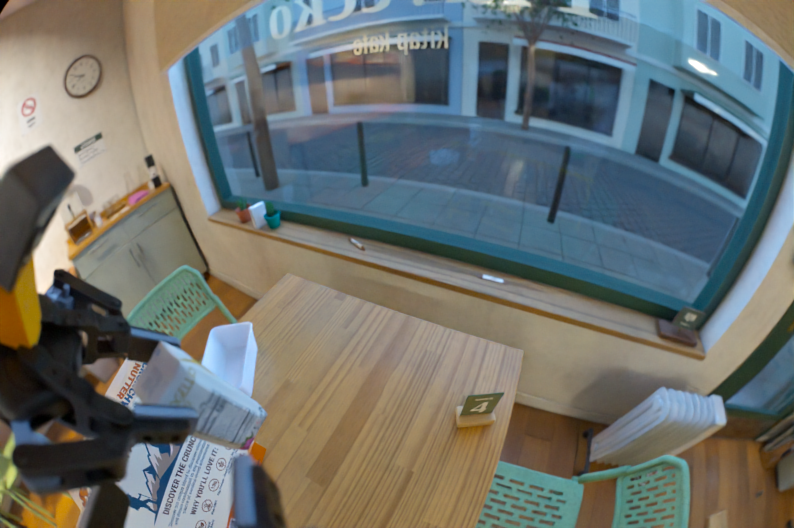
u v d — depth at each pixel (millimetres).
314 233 1146
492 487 559
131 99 1035
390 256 998
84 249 863
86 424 50
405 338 598
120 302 110
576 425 1023
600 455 758
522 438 1024
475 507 323
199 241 1733
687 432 477
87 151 859
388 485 361
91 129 824
